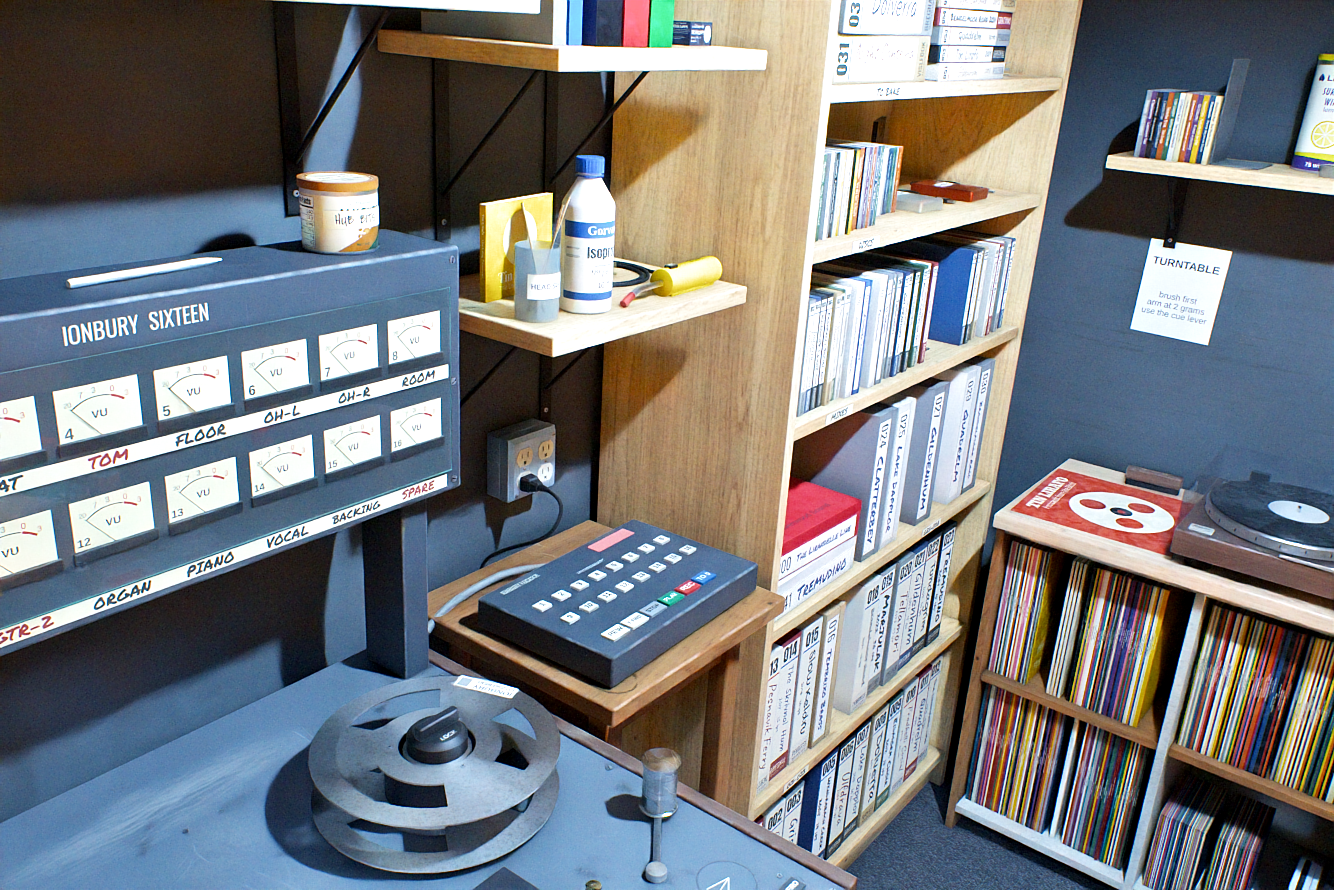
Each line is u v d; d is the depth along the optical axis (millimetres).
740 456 1758
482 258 1450
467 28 1339
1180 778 2558
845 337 1826
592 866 1179
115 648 1336
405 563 1418
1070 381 2646
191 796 1247
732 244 1669
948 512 2343
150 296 1033
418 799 1205
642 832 1232
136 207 1217
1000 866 2537
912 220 1901
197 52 1226
